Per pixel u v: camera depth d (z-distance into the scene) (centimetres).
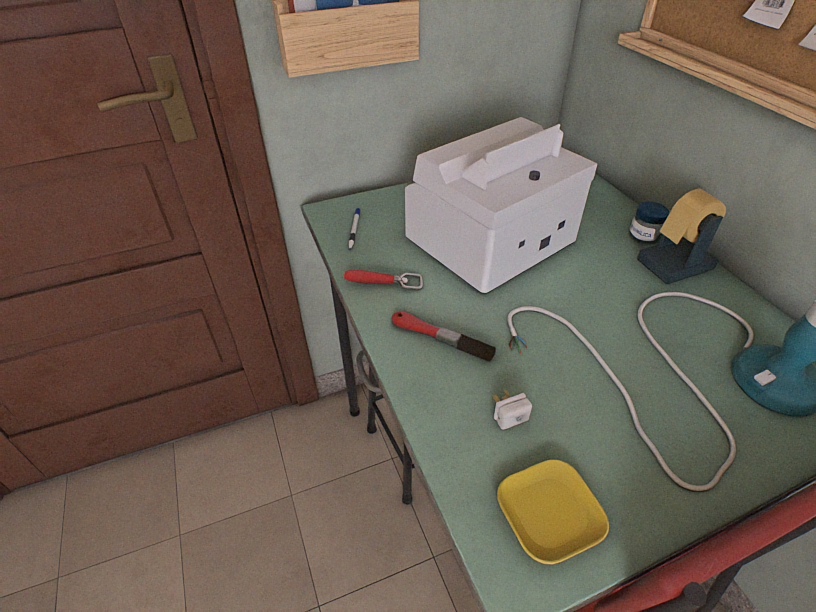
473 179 81.3
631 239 99.2
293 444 149.7
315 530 130.8
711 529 57.1
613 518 58.2
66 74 82.6
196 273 116.7
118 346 121.7
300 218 118.1
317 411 158.4
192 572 122.9
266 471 143.2
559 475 61.6
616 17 101.9
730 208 89.4
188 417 146.0
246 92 94.3
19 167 89.6
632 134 106.6
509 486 60.4
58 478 141.2
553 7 108.5
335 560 125.2
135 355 125.3
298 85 98.7
